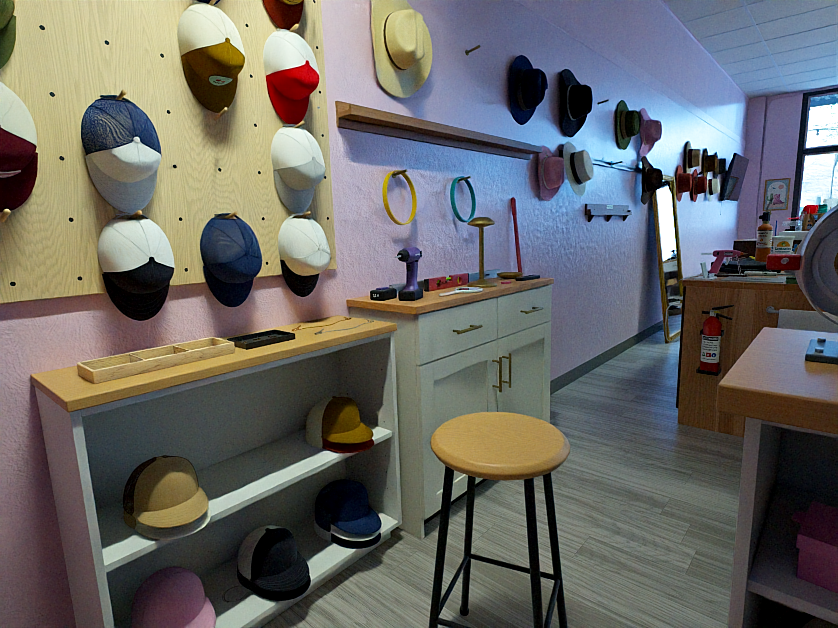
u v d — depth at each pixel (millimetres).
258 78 1502
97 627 1099
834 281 742
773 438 823
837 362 708
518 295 2147
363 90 1841
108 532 1170
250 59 1477
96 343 1254
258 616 1344
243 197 1500
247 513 1609
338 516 1625
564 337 3388
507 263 2733
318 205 1713
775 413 608
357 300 1828
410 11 1815
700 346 2633
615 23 3565
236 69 1341
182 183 1361
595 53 3355
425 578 1603
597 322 3826
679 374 2742
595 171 3533
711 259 6812
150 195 1294
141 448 1342
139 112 1196
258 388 1599
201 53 1289
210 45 1282
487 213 2540
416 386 1705
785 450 943
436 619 1158
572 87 3018
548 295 2365
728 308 2520
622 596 1498
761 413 618
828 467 903
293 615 1466
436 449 1108
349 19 1762
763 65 6178
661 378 3575
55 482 1171
